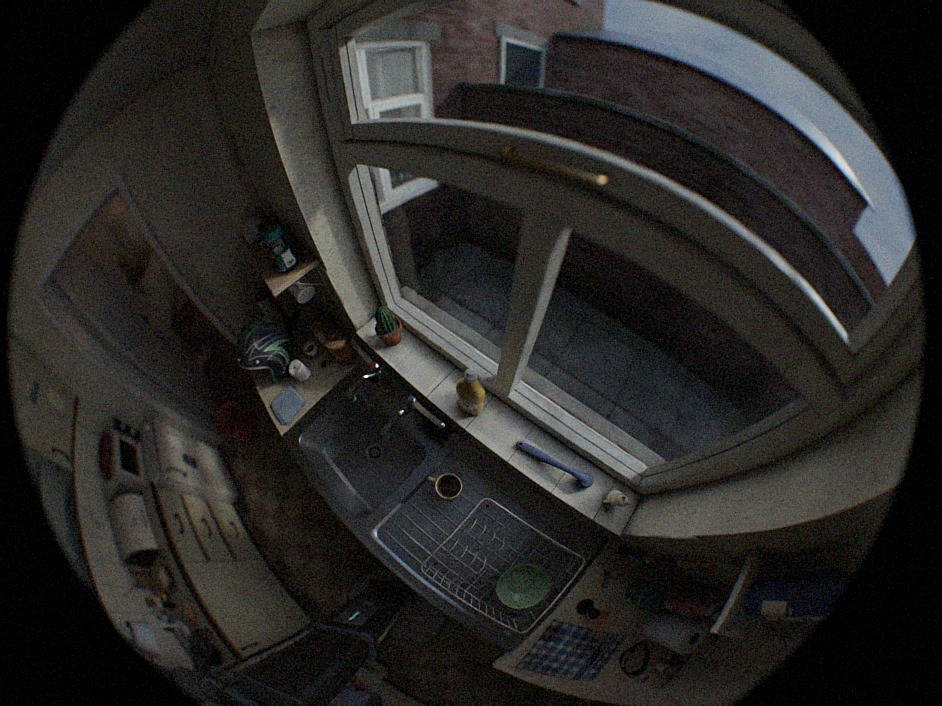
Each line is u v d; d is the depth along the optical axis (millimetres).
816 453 101
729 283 173
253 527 1184
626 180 209
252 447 1573
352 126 408
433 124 308
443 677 635
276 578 919
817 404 109
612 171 213
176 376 1317
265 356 831
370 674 512
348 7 158
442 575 571
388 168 411
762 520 141
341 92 347
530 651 378
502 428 713
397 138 369
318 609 894
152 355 1060
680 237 203
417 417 859
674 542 324
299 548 1167
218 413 1481
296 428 857
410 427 881
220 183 841
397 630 756
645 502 518
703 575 333
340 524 1322
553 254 335
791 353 135
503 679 614
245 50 179
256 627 418
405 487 756
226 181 865
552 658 349
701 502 315
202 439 1350
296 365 946
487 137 278
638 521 480
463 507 724
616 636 361
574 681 258
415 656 750
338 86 337
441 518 702
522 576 557
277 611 647
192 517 711
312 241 612
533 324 465
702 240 187
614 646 331
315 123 405
